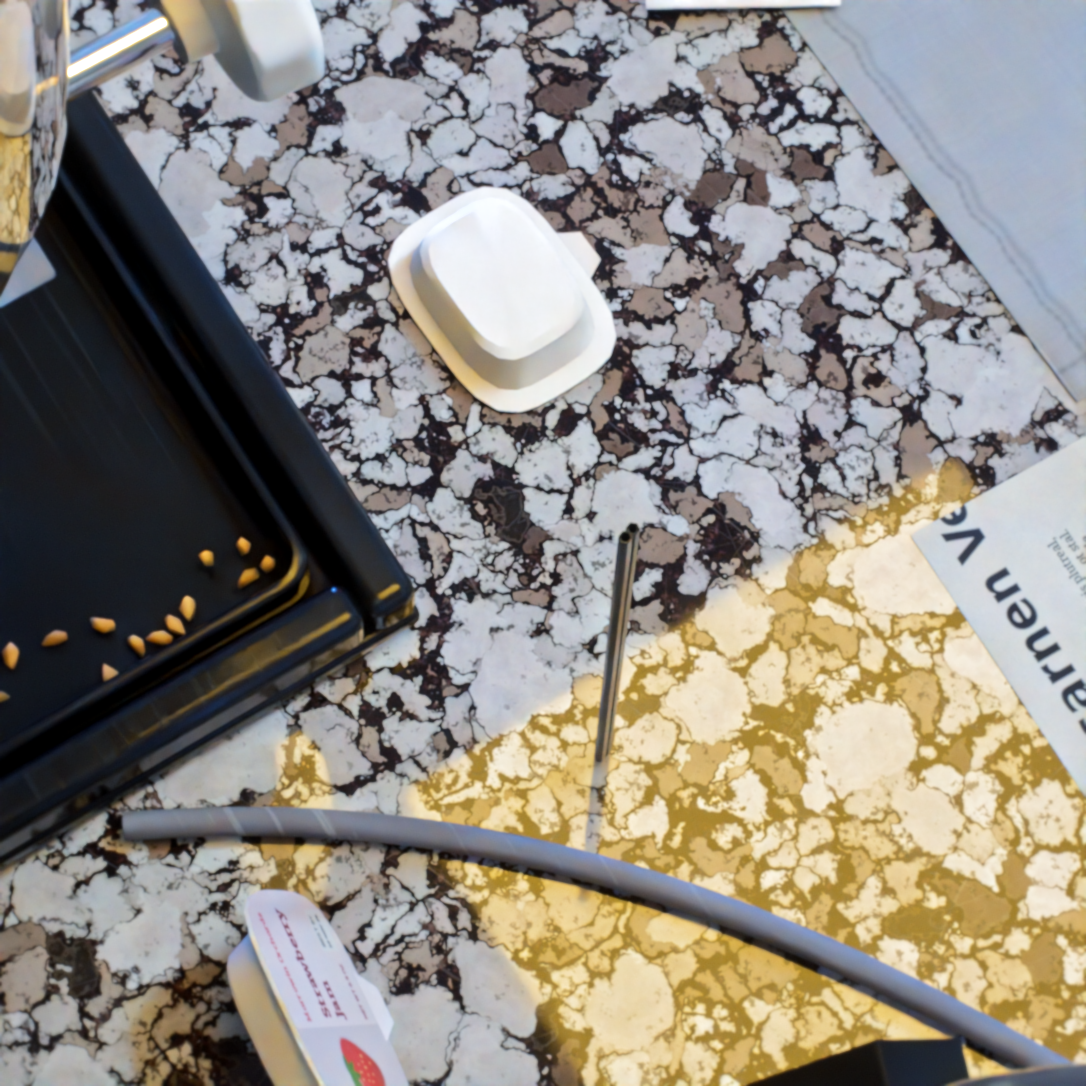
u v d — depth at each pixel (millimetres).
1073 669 609
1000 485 624
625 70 658
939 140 652
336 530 593
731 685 607
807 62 659
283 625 585
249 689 582
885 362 634
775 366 633
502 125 653
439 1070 578
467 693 606
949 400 631
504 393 628
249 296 637
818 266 642
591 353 632
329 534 593
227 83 655
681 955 587
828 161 651
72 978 584
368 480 622
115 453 610
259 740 602
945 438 628
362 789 598
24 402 613
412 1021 582
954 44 661
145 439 611
